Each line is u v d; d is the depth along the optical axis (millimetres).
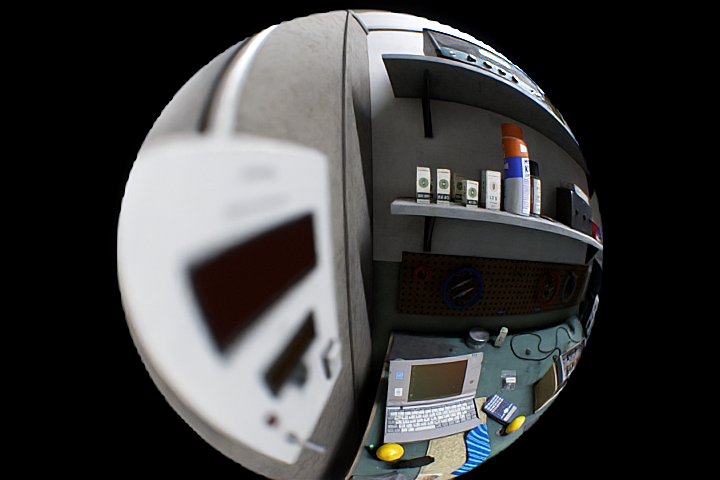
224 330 60
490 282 627
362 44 372
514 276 593
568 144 226
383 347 854
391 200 648
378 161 616
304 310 127
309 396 130
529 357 477
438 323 751
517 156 333
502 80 197
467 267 614
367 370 815
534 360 447
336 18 137
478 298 622
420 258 666
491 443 185
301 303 123
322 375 157
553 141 350
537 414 145
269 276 89
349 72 300
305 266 124
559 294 537
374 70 491
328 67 226
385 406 453
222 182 57
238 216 68
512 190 378
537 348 498
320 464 259
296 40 114
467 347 644
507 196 400
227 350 57
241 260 71
